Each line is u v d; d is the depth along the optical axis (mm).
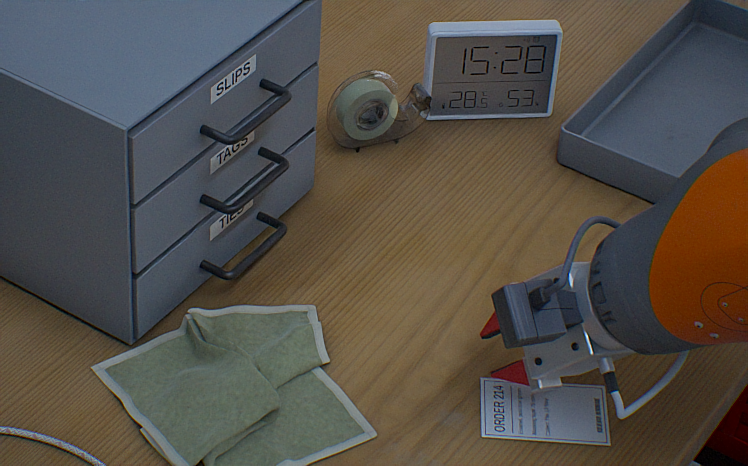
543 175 1692
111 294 1464
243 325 1505
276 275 1565
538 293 1308
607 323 1322
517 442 1417
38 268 1506
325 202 1647
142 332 1482
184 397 1420
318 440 1409
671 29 1855
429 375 1473
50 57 1427
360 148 1715
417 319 1527
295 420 1425
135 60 1429
